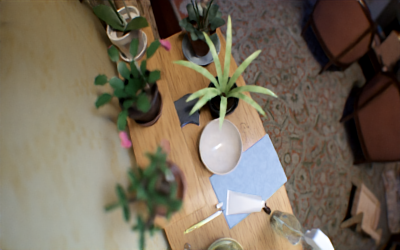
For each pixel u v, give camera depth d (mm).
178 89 549
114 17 360
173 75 561
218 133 498
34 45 130
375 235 768
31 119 117
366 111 898
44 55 155
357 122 1031
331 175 1205
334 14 904
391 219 925
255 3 1620
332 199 1154
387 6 1326
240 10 1584
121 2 388
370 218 968
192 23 518
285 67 1436
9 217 55
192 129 520
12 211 61
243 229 453
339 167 1219
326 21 1035
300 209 1151
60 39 204
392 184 956
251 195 452
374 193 1126
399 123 504
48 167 132
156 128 406
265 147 506
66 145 180
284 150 1262
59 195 138
